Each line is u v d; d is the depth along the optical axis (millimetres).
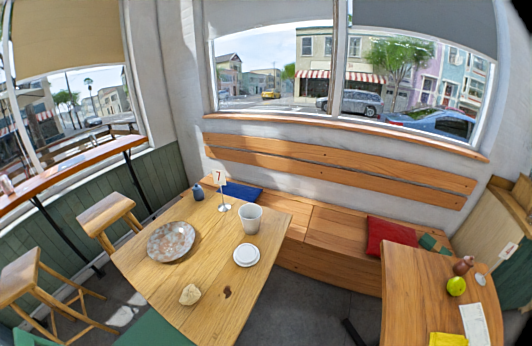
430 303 281
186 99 1384
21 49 325
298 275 1119
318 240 900
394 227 823
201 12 991
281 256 1122
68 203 844
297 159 1158
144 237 611
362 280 853
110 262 1163
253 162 1335
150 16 1006
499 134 358
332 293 958
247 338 755
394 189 868
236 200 830
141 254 535
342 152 949
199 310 378
